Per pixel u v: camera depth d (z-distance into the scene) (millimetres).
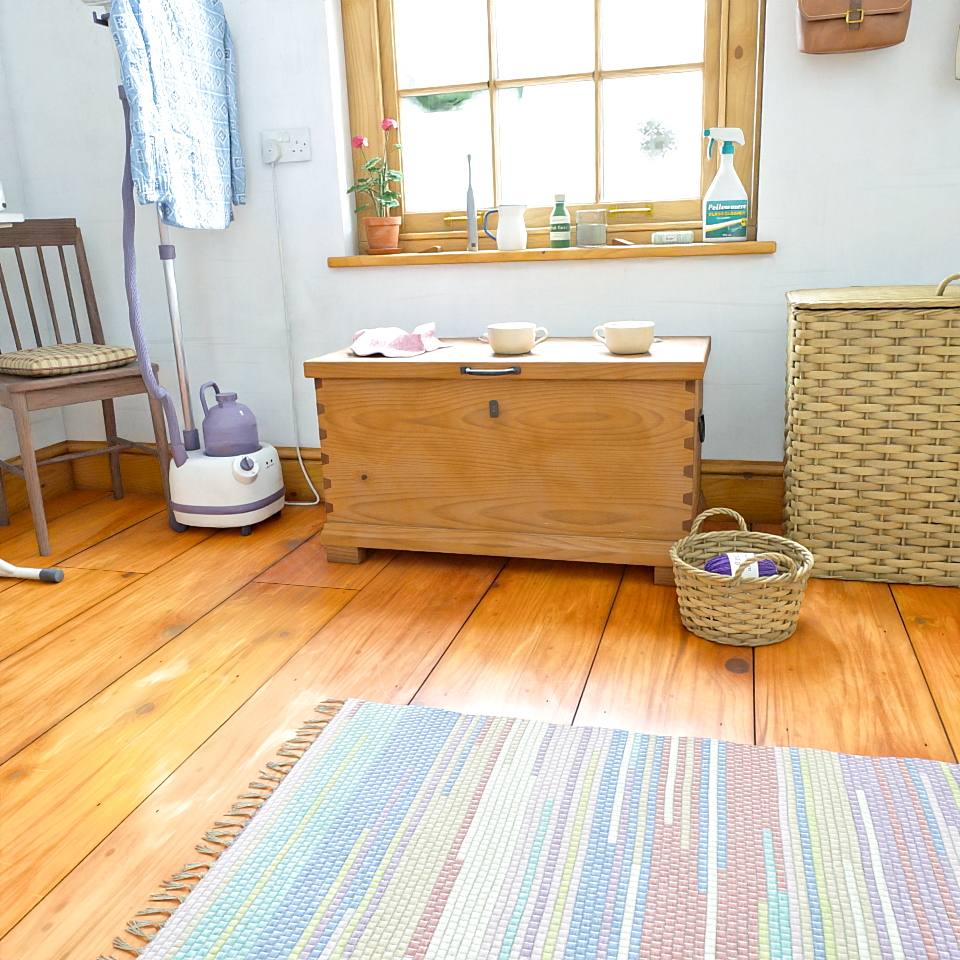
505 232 2332
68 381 2291
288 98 2414
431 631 1795
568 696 1525
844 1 1910
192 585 2090
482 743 1388
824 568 1959
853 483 1889
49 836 1221
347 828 1203
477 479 2034
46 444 2849
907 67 1997
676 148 2304
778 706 1466
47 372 2272
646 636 1734
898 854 1109
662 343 2097
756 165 2222
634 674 1590
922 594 1870
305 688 1590
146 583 2114
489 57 2345
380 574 2107
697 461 2076
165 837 1208
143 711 1536
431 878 1103
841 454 1883
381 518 2131
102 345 2491
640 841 1153
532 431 1967
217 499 2371
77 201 2682
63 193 2688
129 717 1519
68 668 1705
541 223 2421
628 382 1878
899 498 1876
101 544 2405
